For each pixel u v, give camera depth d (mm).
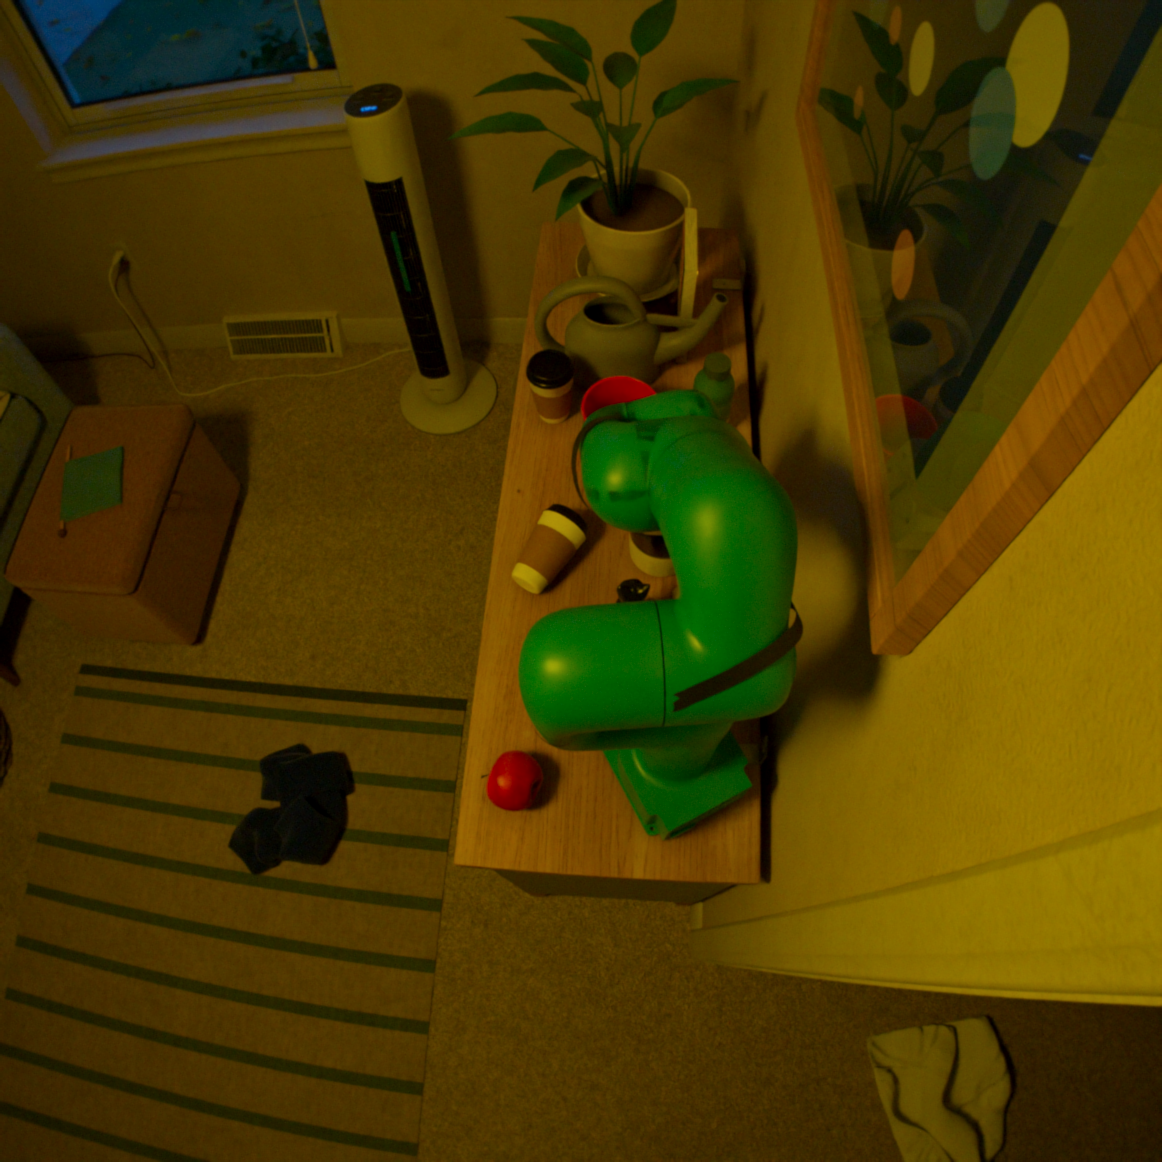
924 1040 1386
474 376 2155
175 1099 1383
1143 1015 1386
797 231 877
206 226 1877
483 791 896
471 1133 1370
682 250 1075
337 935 1549
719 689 454
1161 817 205
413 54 1442
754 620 439
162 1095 1386
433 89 1522
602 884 1136
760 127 1148
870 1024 1436
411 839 1638
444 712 1763
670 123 1571
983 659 378
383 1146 1353
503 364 2214
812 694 746
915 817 452
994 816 348
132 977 1498
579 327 1063
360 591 1909
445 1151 1354
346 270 2028
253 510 2026
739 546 425
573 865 856
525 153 1671
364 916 1566
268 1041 1447
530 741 921
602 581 1010
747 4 1259
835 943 541
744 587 431
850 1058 1408
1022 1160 1280
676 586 1004
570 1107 1392
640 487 539
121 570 1502
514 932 1553
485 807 888
